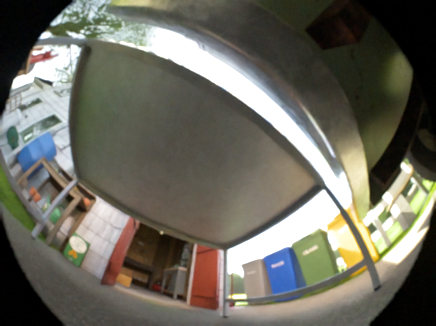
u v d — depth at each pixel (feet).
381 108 0.896
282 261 4.828
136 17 0.343
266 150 2.010
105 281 2.002
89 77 1.178
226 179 2.380
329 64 0.878
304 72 0.502
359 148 0.723
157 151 2.088
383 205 2.529
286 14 0.587
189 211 2.999
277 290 3.893
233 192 2.567
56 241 1.902
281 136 1.710
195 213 3.034
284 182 2.386
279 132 1.682
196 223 3.312
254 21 0.359
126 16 0.309
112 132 1.864
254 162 2.150
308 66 0.474
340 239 3.041
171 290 6.474
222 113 1.712
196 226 3.411
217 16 0.354
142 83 1.430
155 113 1.712
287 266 4.426
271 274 4.811
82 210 3.846
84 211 3.897
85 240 3.011
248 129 1.829
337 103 0.564
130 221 4.314
